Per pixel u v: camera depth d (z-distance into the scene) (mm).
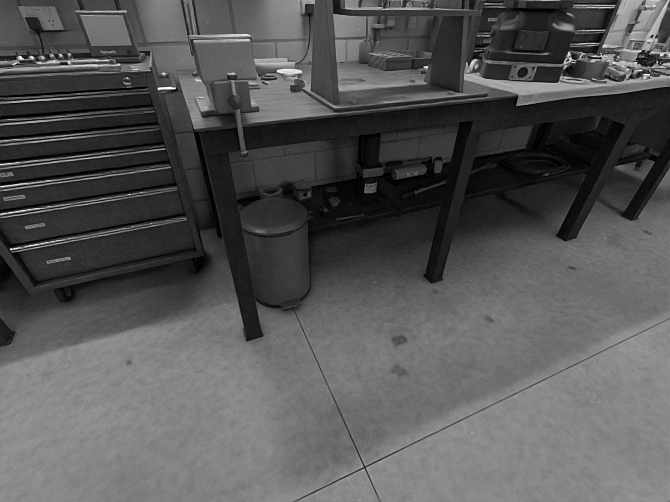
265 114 1005
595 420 1194
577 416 1205
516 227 2203
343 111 1043
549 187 2682
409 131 2338
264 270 1469
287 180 2178
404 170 2213
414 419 1188
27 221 1320
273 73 1544
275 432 1147
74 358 1369
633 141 2332
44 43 1391
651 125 2222
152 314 1563
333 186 2117
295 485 1023
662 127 2173
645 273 1845
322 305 1623
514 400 1250
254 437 1133
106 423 1164
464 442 1129
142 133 1307
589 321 1563
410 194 2043
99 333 1472
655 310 1624
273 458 1082
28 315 1549
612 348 1443
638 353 1424
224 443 1117
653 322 1563
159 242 1582
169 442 1117
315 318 1556
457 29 1158
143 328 1497
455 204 1491
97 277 1527
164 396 1245
